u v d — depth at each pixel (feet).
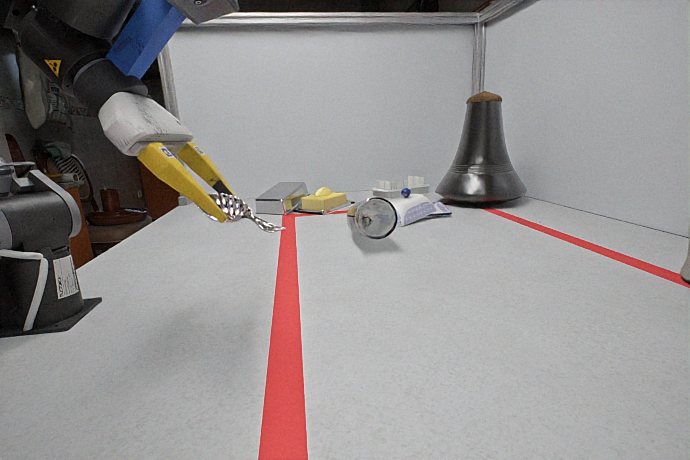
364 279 1.698
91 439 0.846
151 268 1.978
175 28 1.077
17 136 7.262
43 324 1.357
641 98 2.290
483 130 3.029
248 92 3.862
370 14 3.757
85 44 0.991
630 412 0.853
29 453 0.815
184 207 3.753
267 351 1.162
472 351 1.113
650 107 2.238
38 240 1.326
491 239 2.214
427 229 2.503
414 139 4.249
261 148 4.023
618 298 1.404
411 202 2.679
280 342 1.208
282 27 3.756
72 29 0.958
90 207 9.646
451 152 4.353
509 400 0.907
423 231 2.458
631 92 2.354
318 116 4.027
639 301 1.374
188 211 3.530
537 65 3.210
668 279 1.549
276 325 1.318
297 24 3.737
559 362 1.043
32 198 1.324
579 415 0.851
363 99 4.052
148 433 0.856
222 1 1.037
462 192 3.038
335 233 2.508
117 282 1.800
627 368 1.005
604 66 2.537
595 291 1.471
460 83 4.165
